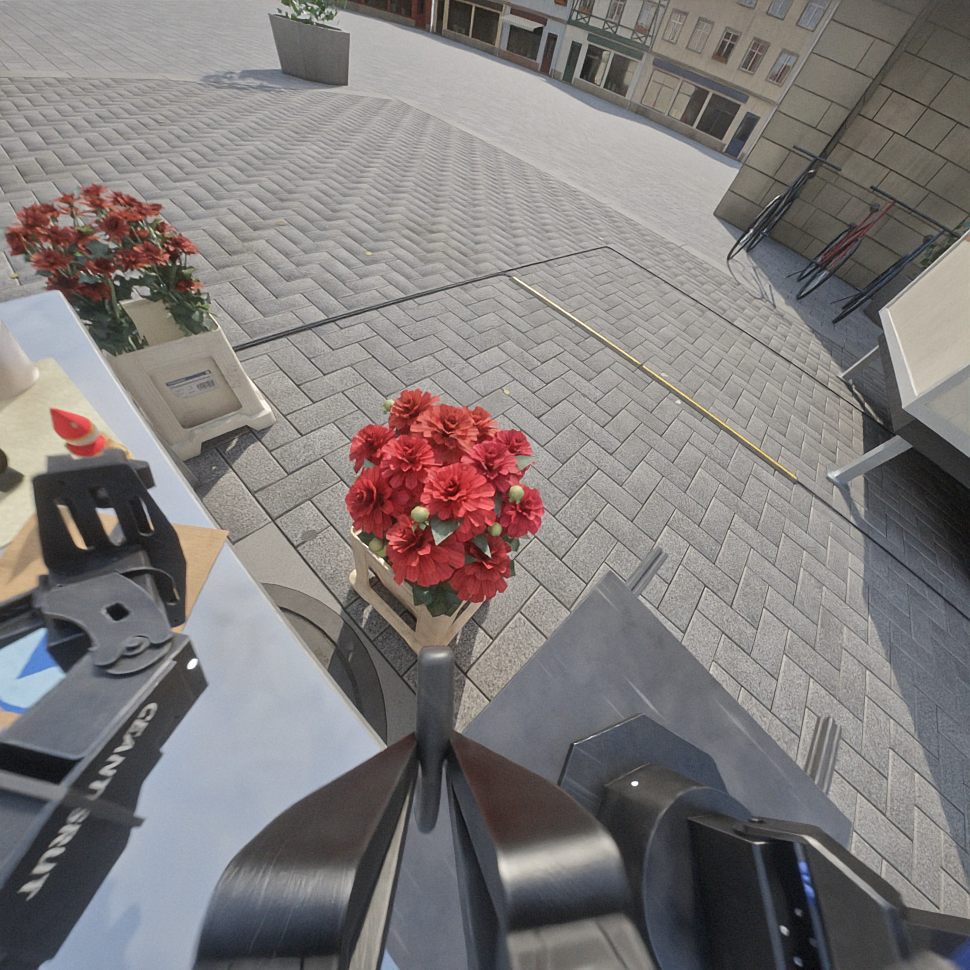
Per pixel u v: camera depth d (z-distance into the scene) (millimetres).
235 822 240
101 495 196
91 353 439
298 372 1194
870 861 741
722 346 2247
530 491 437
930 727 995
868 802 824
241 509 879
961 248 1784
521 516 439
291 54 3953
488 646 845
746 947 163
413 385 1297
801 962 147
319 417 1106
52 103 2126
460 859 75
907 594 1329
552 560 1019
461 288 1809
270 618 323
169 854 220
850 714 959
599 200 3777
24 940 89
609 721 320
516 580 956
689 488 1349
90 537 188
